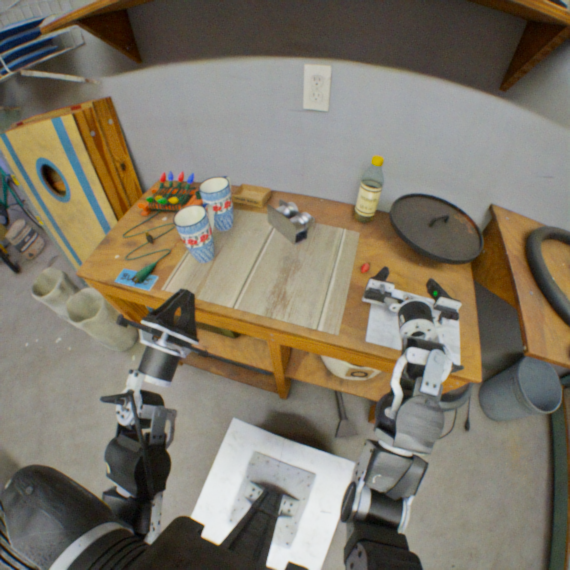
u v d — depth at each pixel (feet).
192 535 0.592
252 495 2.333
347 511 0.928
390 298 1.331
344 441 4.054
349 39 1.320
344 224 2.449
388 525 0.880
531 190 1.750
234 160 2.523
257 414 4.282
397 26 1.156
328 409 4.318
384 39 1.256
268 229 2.405
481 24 0.957
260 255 2.239
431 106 1.554
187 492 3.634
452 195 2.137
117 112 2.177
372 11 1.117
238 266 2.180
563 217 1.786
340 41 1.347
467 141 1.671
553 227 1.728
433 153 1.873
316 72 1.581
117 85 1.893
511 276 1.615
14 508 0.365
